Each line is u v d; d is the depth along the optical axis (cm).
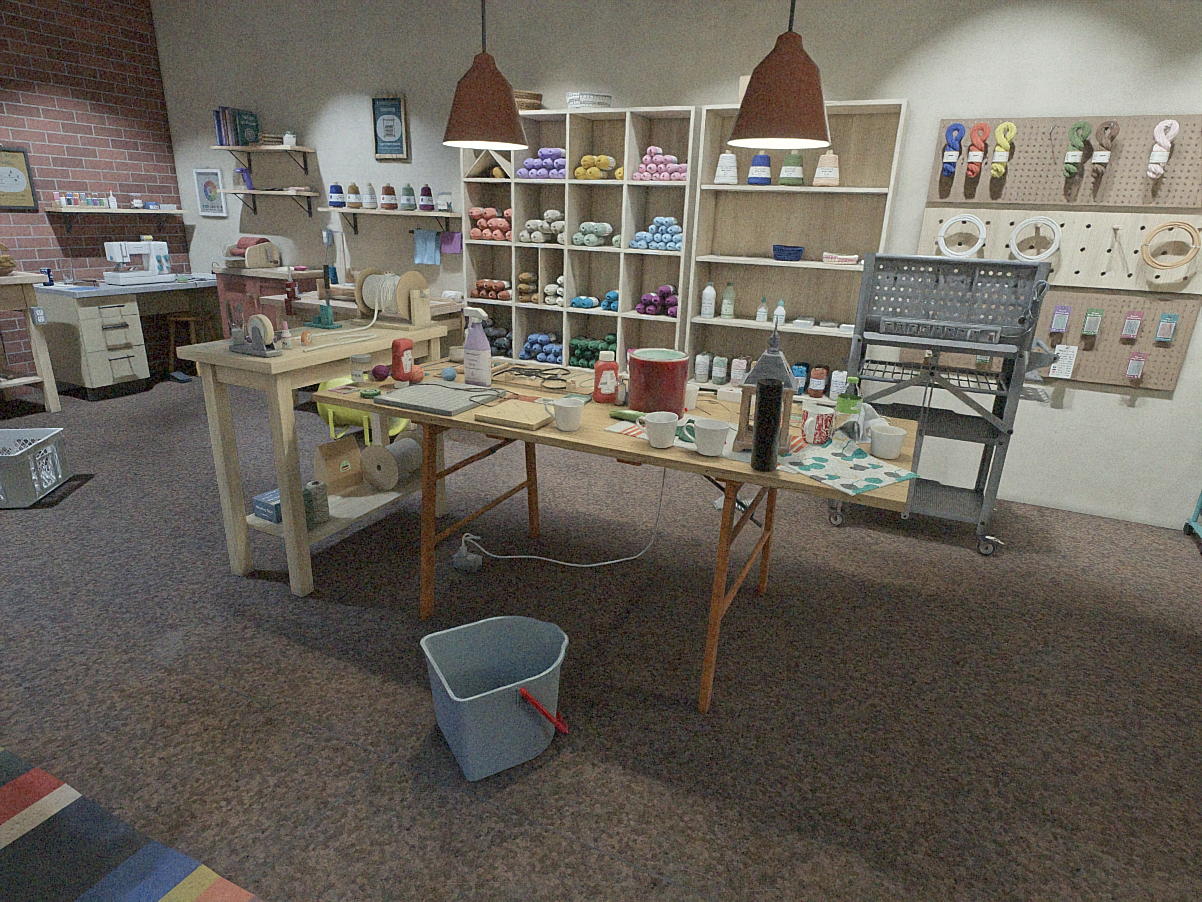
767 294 382.7
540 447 416.0
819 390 360.7
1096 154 297.9
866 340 296.6
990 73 314.5
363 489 294.6
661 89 377.4
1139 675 222.8
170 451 388.5
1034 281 264.6
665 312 401.5
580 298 407.7
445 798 167.5
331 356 240.6
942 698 208.8
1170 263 297.6
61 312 461.7
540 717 177.1
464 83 208.8
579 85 395.9
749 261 354.4
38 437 339.9
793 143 194.4
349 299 450.4
